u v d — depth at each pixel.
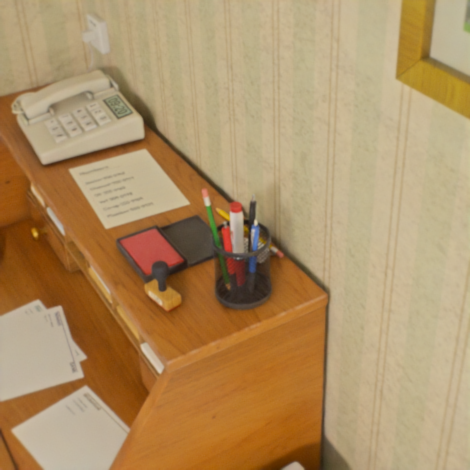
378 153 0.959
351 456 1.293
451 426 1.010
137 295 1.160
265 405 1.208
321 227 1.138
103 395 1.411
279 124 1.149
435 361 0.995
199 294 1.156
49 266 1.719
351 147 1.006
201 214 1.321
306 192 1.144
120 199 1.367
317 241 1.162
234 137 1.294
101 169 1.450
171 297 1.122
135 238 1.250
